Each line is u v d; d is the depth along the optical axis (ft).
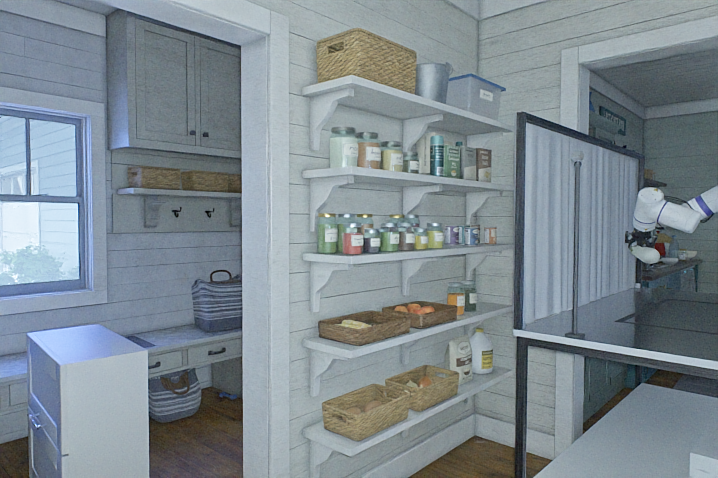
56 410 6.947
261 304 6.514
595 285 9.511
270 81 6.310
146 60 10.863
